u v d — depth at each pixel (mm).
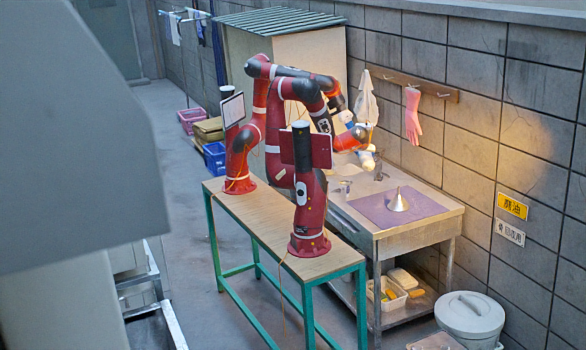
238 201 3075
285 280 3757
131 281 2476
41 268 1066
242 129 3072
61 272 1085
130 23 9544
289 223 2790
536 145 2353
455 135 2838
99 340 1169
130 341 2456
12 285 1054
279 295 3601
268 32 3406
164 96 8843
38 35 441
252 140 3064
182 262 4068
